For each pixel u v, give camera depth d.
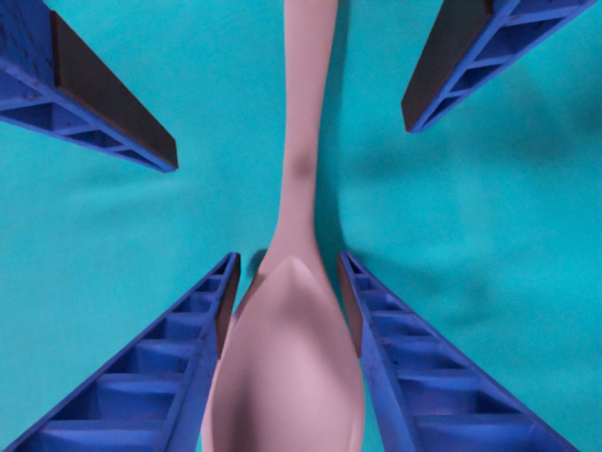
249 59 0.200
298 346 0.157
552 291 0.164
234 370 0.148
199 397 0.091
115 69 0.202
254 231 0.176
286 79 0.182
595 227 0.170
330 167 0.183
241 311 0.145
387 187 0.179
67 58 0.065
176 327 0.111
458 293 0.166
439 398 0.087
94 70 0.073
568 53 0.192
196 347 0.095
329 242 0.174
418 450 0.066
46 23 0.062
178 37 0.205
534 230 0.171
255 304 0.149
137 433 0.071
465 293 0.165
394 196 0.178
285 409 0.153
